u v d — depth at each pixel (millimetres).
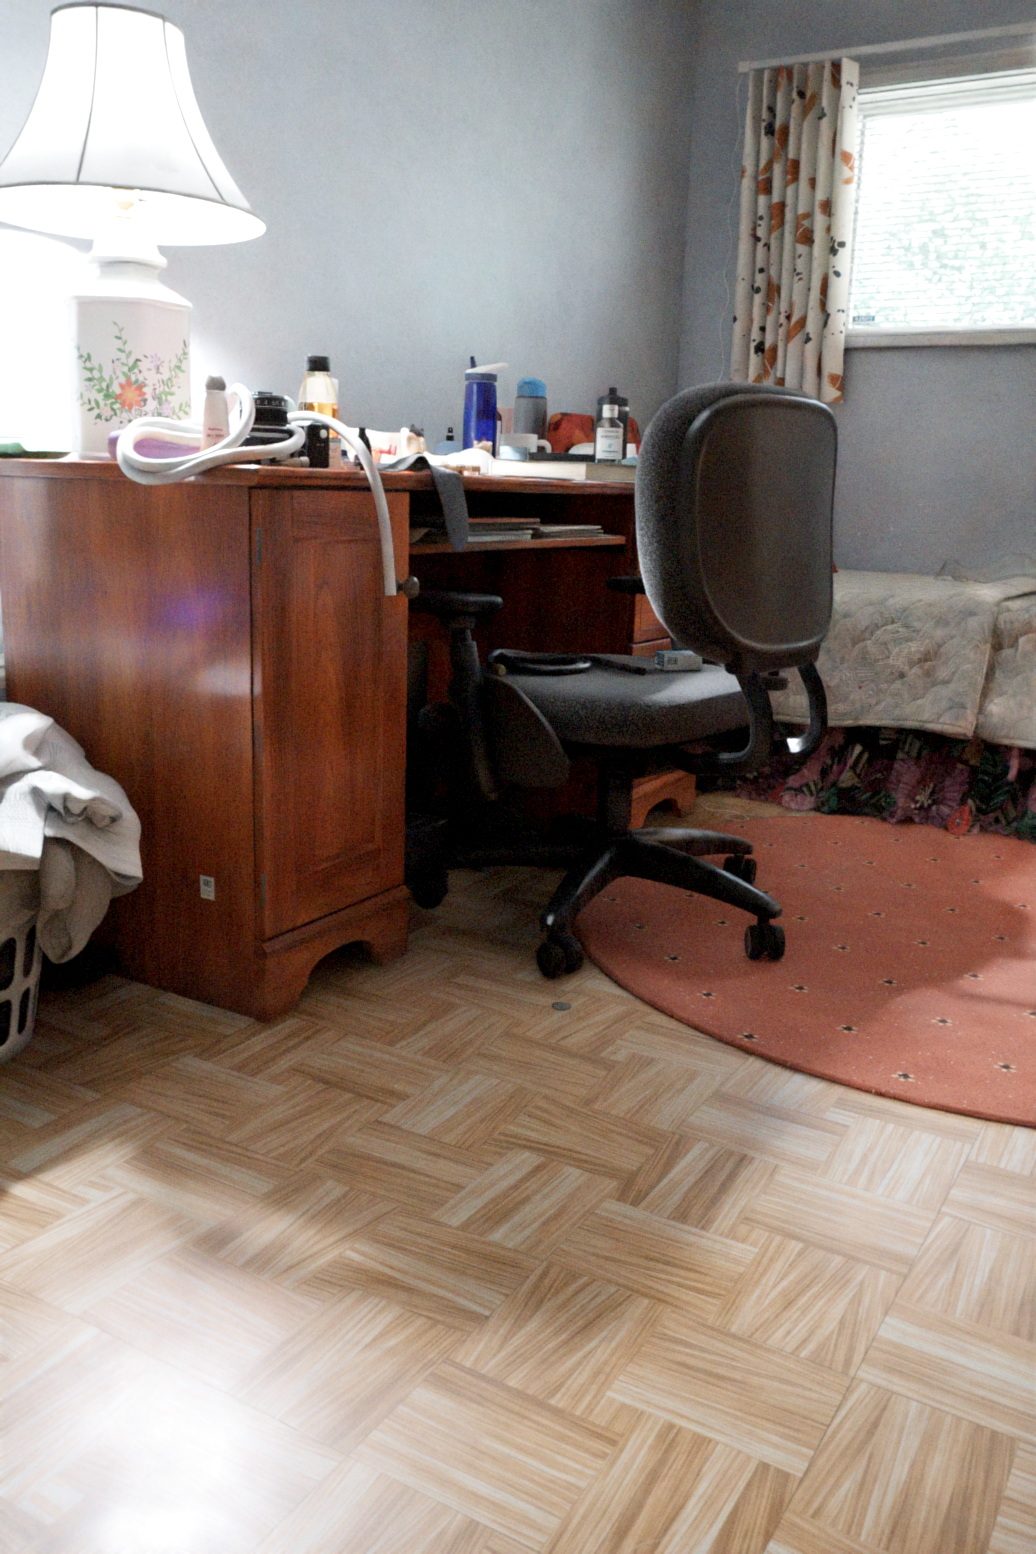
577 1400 1055
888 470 3950
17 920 1481
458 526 1961
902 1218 1337
